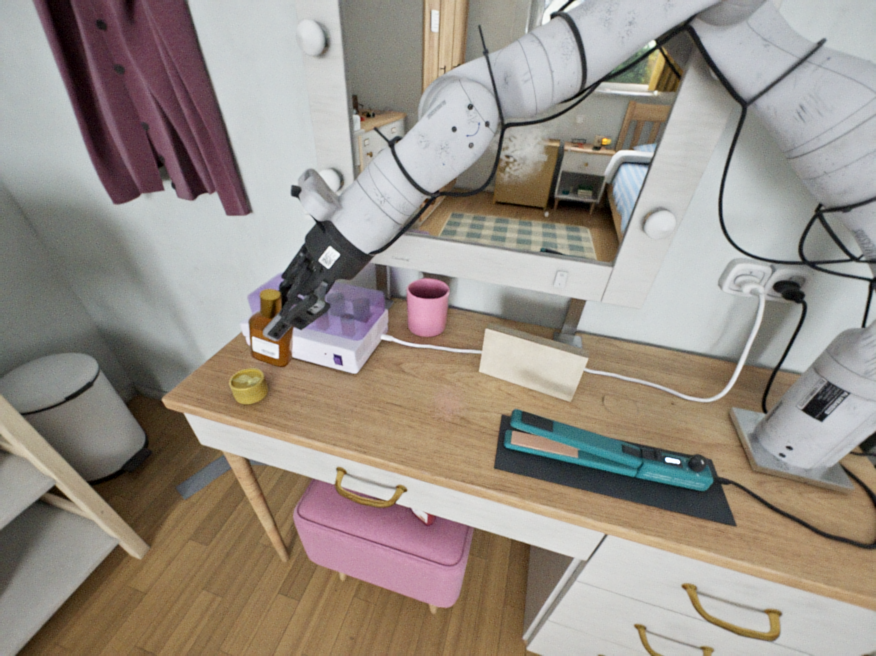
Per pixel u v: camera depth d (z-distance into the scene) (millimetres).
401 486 617
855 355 473
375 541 788
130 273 1196
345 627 1026
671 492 543
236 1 669
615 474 562
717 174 623
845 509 536
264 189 879
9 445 870
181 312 1242
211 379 688
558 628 788
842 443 529
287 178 846
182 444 1460
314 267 454
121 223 1076
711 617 527
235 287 1101
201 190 894
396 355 761
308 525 816
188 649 976
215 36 713
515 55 363
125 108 753
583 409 666
